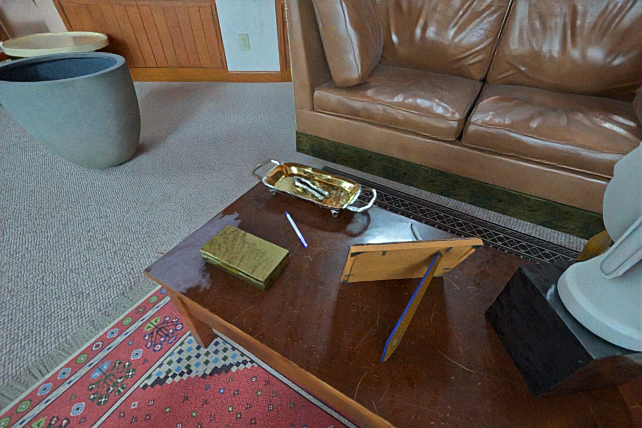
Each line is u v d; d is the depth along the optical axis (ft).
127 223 3.889
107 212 4.047
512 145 3.575
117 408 2.291
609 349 1.147
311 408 2.312
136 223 3.892
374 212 2.453
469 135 3.746
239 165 5.021
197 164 5.020
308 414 2.281
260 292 1.847
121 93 4.229
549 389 1.337
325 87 4.463
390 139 4.323
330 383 1.459
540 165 3.584
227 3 7.170
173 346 2.660
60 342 2.689
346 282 1.908
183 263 2.010
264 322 1.696
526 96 4.324
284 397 2.366
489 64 4.741
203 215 4.036
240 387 2.416
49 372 2.497
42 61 4.472
